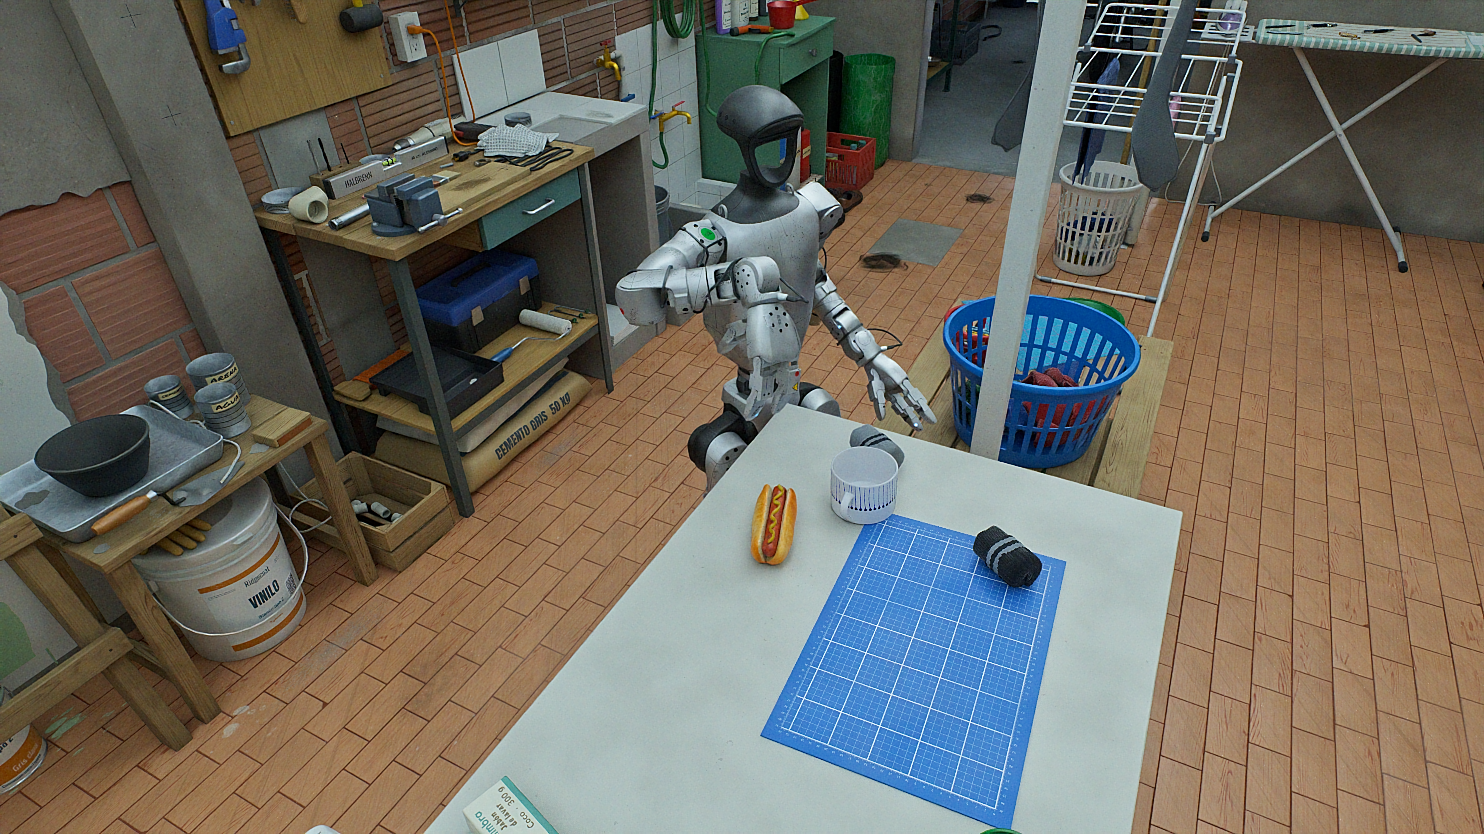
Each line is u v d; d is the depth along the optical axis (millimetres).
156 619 1798
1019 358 2313
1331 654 2080
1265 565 2316
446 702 2010
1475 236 3878
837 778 1014
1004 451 1919
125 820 1796
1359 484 2576
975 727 1063
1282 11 3768
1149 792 1801
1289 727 1920
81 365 1951
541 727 1076
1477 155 3726
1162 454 2706
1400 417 2842
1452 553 2342
